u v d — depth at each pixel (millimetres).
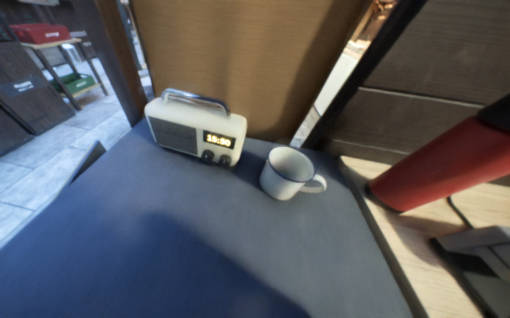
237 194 296
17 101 1366
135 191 283
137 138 390
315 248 238
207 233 241
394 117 311
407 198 262
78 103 2074
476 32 209
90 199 265
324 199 304
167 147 349
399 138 341
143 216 252
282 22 306
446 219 294
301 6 282
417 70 250
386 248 255
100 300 179
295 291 199
